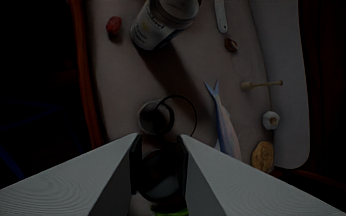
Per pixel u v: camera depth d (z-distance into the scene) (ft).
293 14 1.076
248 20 1.347
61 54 3.061
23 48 2.742
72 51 3.174
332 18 0.959
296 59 1.143
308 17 1.042
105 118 0.824
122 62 0.854
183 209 0.989
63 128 3.164
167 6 0.555
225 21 1.129
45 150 2.968
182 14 0.586
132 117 0.891
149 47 0.831
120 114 0.861
